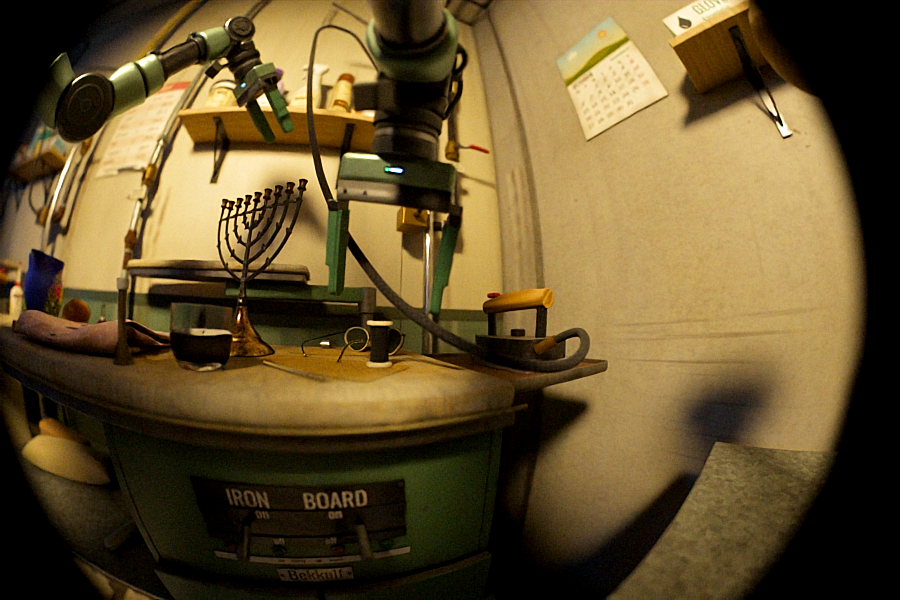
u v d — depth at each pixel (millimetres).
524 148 758
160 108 441
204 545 115
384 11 85
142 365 144
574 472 508
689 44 131
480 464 234
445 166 215
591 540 386
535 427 668
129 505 85
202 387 138
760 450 97
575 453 521
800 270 104
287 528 155
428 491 211
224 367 213
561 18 478
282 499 159
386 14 87
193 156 520
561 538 470
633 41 301
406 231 695
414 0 76
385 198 230
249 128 534
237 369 215
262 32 592
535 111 691
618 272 475
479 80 973
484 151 742
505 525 693
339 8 455
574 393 563
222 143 560
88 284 344
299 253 644
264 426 145
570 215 604
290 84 647
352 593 150
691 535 70
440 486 216
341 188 231
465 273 826
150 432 107
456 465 224
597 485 435
